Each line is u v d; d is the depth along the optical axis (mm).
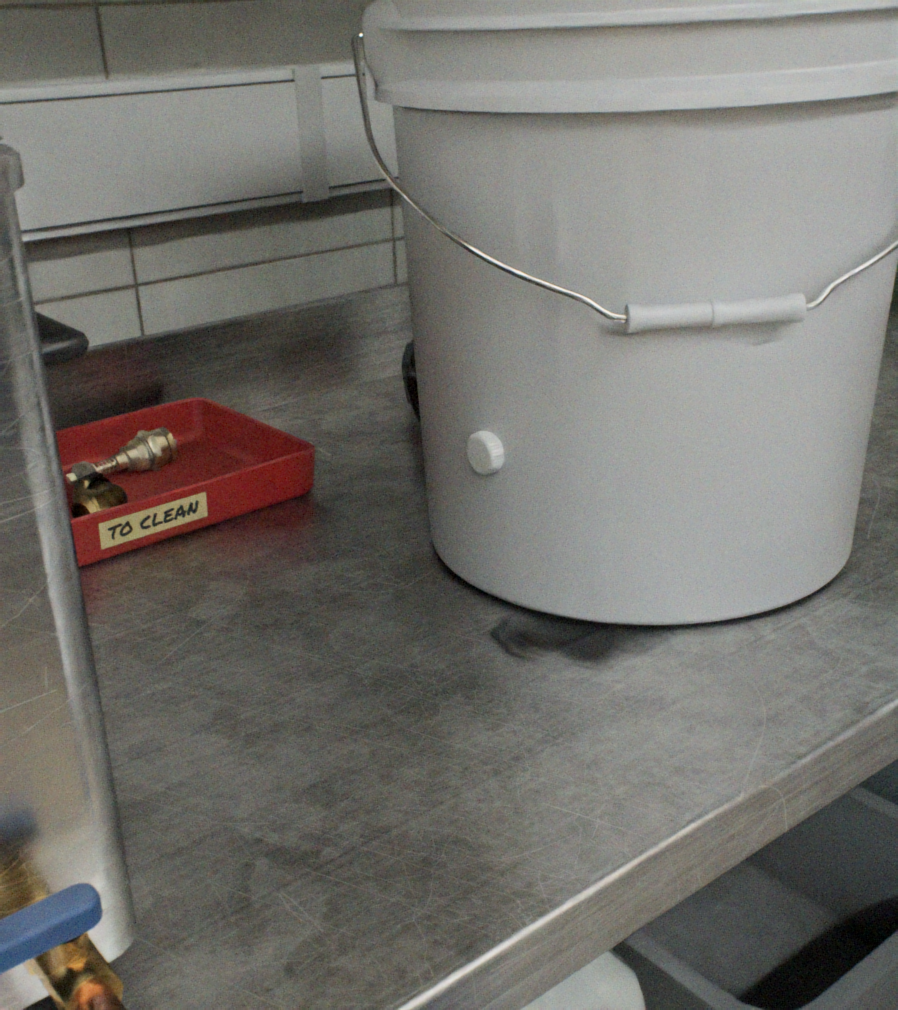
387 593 710
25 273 344
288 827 513
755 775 535
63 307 919
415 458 915
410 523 802
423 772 545
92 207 876
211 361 991
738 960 985
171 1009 425
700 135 549
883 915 987
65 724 385
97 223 885
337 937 453
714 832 514
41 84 864
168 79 889
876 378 674
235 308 1010
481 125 583
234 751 567
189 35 922
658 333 588
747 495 630
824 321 606
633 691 601
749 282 580
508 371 626
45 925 365
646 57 537
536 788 531
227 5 934
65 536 371
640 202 563
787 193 567
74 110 850
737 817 522
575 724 576
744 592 655
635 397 603
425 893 473
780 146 556
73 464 907
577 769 543
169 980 437
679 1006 849
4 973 398
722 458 617
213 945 452
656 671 618
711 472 620
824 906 1030
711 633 652
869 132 576
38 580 366
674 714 581
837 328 613
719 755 549
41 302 909
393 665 633
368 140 619
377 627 672
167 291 967
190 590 724
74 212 869
